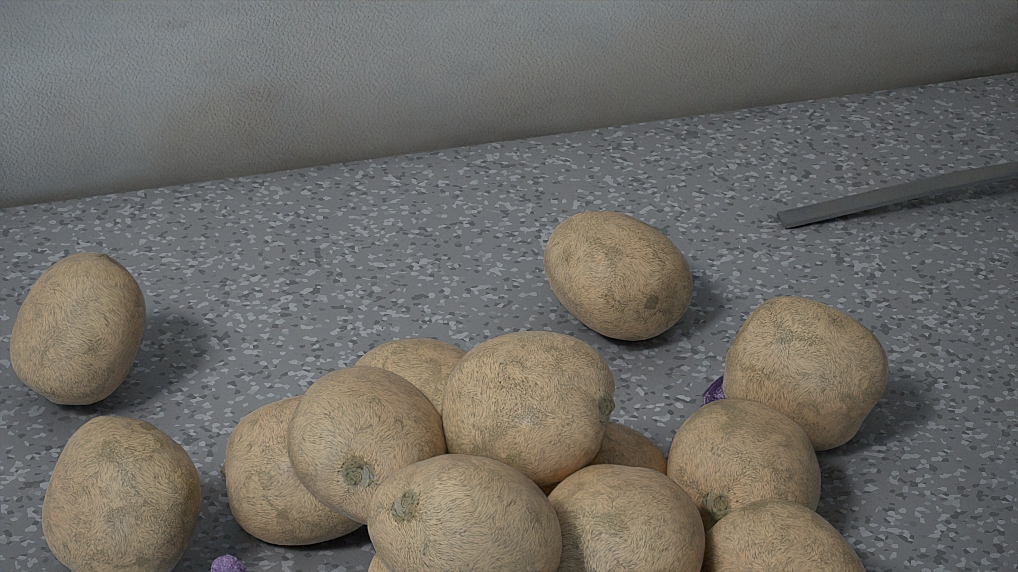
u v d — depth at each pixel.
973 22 1.059
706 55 1.030
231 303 0.908
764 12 1.027
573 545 0.710
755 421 0.773
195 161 0.987
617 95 1.027
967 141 1.014
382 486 0.693
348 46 0.982
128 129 0.972
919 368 0.876
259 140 0.991
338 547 0.789
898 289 0.920
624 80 1.025
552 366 0.739
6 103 0.953
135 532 0.746
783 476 0.764
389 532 0.685
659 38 1.019
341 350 0.883
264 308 0.905
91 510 0.747
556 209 0.966
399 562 0.686
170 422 0.845
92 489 0.747
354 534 0.795
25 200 0.975
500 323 0.898
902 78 1.063
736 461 0.762
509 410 0.734
